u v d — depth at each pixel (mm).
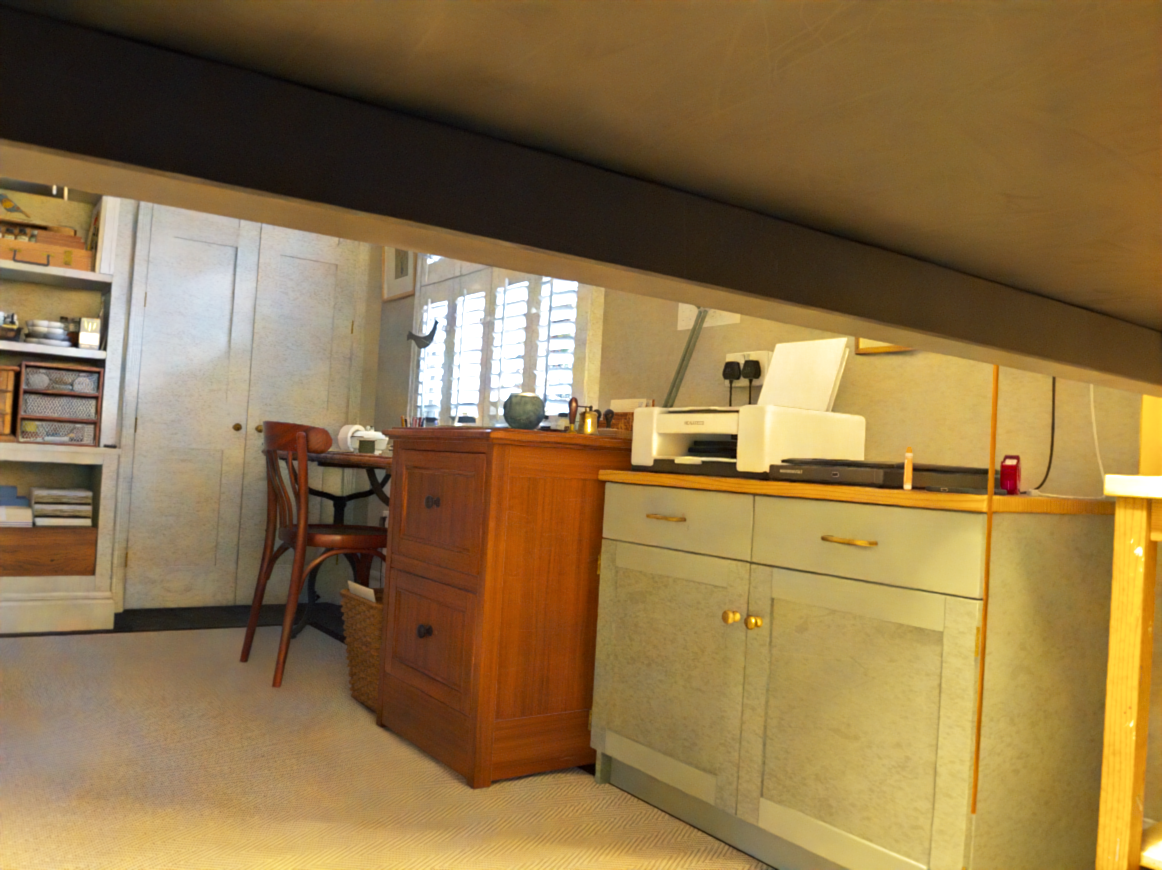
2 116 253
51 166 273
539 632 2121
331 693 2742
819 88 284
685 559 1884
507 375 3359
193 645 3256
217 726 2346
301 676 2921
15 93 255
